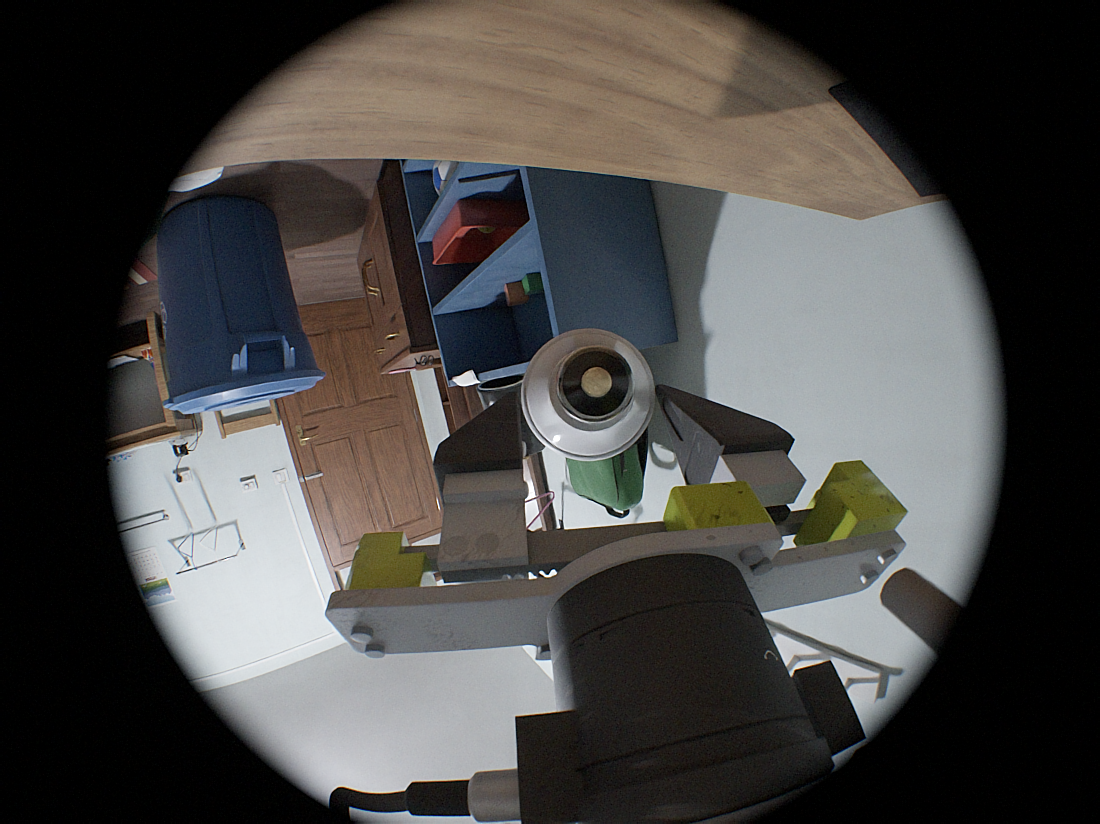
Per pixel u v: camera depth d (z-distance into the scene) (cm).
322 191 140.2
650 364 100.5
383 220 131.9
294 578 284.1
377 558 10.7
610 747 6.3
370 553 10.8
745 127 20.2
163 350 223.2
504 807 6.9
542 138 18.6
